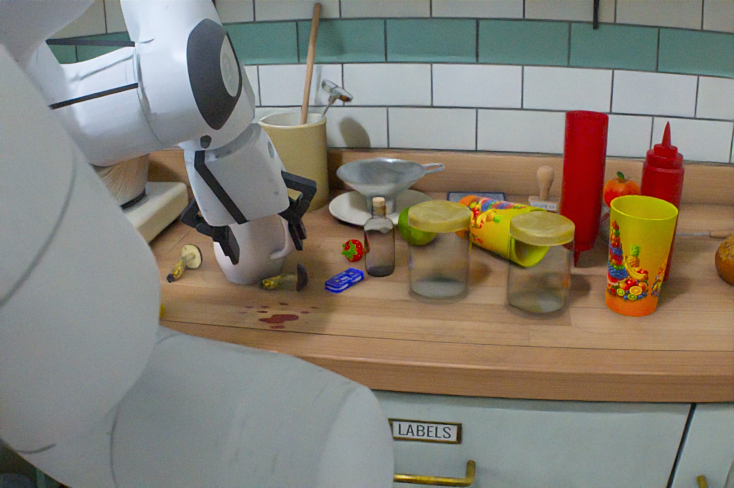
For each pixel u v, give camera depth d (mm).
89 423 240
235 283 875
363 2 1082
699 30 992
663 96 1044
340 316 787
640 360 668
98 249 219
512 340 722
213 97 529
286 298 833
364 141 1177
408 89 1127
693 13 980
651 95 1048
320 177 1095
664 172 764
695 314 746
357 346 725
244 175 707
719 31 984
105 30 1182
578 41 1040
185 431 302
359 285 859
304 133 1050
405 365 695
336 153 1182
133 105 517
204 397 310
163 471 302
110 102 516
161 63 512
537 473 734
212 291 855
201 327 771
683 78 1025
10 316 188
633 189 1022
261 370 322
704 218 1026
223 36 551
